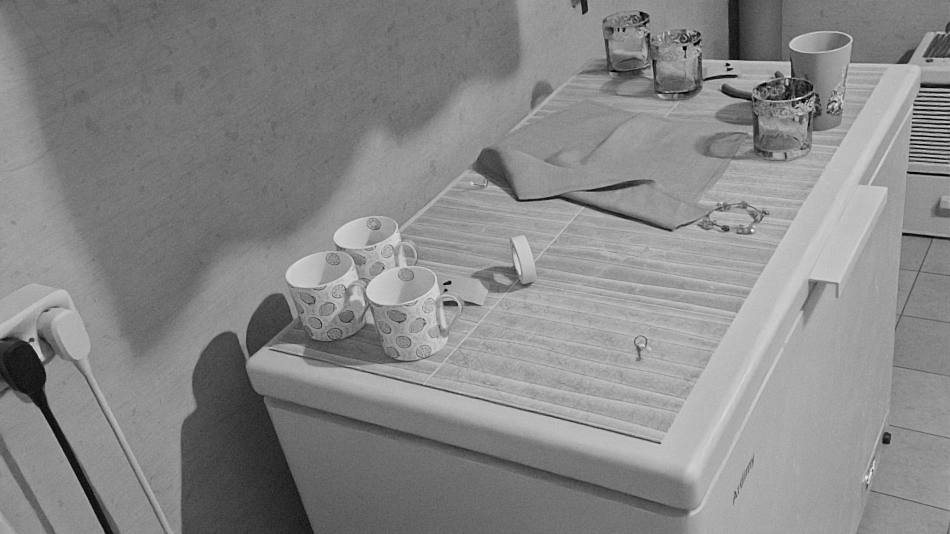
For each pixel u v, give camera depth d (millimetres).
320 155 1414
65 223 1086
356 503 1249
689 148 1478
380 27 1485
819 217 1268
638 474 958
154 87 1155
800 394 1276
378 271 1228
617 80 1744
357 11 1435
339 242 1258
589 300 1185
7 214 1030
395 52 1525
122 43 1111
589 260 1261
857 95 1540
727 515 1059
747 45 2761
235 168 1279
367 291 1123
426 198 1660
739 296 1146
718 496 1018
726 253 1226
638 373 1056
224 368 1321
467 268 1290
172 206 1202
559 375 1074
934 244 2646
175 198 1204
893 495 1960
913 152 2592
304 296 1158
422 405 1075
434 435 1086
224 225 1278
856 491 1777
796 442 1299
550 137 1587
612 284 1207
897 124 1515
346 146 1460
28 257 1056
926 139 2520
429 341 1125
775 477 1226
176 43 1172
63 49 1054
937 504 1929
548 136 1591
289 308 1410
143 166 1158
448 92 1666
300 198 1392
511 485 1069
